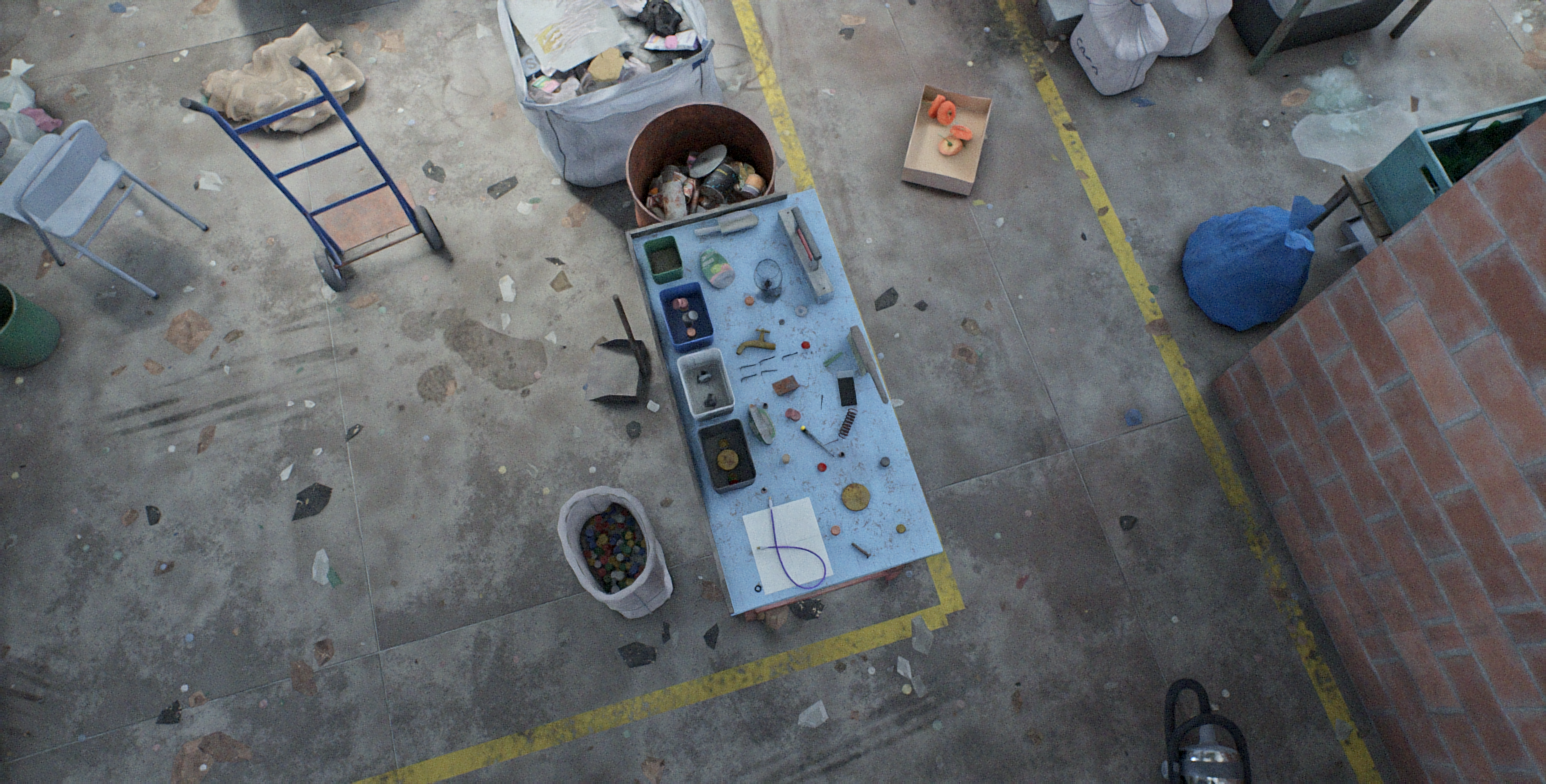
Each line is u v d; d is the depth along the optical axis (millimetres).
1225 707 3484
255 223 4130
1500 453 2583
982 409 3864
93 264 4059
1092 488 3757
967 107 4320
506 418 3839
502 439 3810
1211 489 3758
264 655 3524
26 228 4114
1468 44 4484
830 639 3557
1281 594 3619
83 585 3606
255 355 3924
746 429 3014
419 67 4408
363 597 3598
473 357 3926
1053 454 3806
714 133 3838
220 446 3792
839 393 3053
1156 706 3484
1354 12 4298
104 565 3632
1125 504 3736
